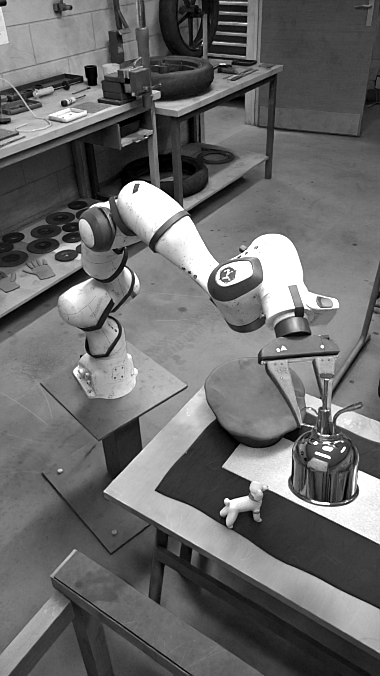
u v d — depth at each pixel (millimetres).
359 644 1035
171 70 3571
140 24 2679
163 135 4312
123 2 3563
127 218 1199
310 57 4955
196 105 3220
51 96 3001
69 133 2635
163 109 3134
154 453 1402
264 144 5077
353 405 896
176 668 970
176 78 3160
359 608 1077
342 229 3643
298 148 4957
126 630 1018
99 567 1111
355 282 3108
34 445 2196
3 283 2845
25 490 2022
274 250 1033
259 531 1213
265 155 4304
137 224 1173
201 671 954
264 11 4918
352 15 4652
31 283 2850
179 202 3435
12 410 2360
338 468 890
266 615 1362
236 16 5567
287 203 4007
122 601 1054
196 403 1544
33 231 3321
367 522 1221
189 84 3198
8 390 2464
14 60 3036
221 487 1310
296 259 1036
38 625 1071
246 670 953
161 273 3255
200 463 1370
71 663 1548
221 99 3482
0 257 3070
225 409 1393
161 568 1563
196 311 2923
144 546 1825
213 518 1242
